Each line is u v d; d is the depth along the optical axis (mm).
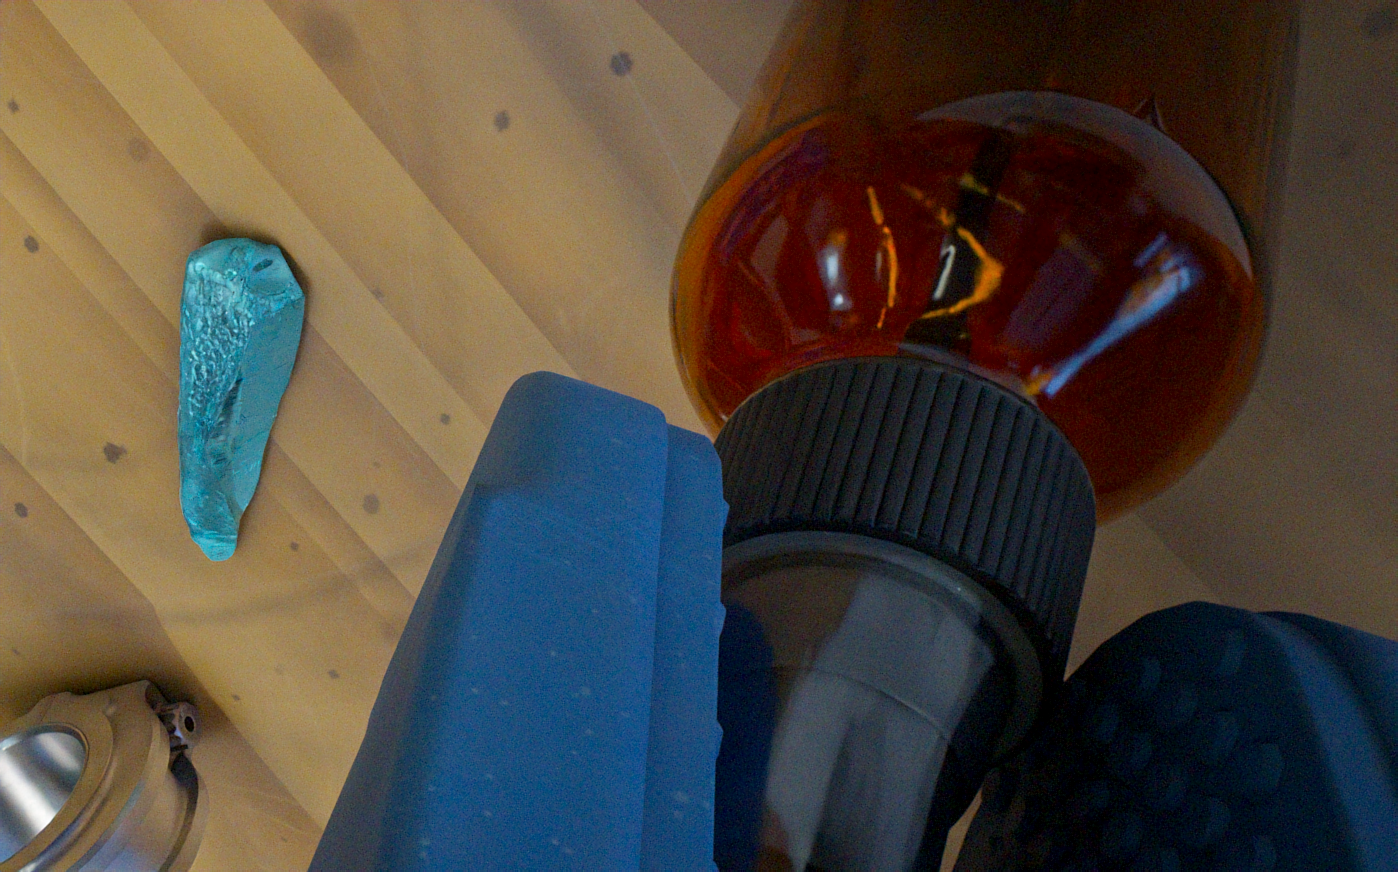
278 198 234
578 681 77
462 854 69
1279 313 186
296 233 237
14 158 252
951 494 104
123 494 288
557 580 82
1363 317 182
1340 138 173
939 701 98
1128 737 100
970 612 103
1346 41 168
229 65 225
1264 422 194
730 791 95
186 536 287
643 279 217
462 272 228
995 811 115
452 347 237
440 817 70
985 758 100
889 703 98
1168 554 209
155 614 304
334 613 282
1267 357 189
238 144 232
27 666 332
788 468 108
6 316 274
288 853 331
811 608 102
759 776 95
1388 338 183
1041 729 106
